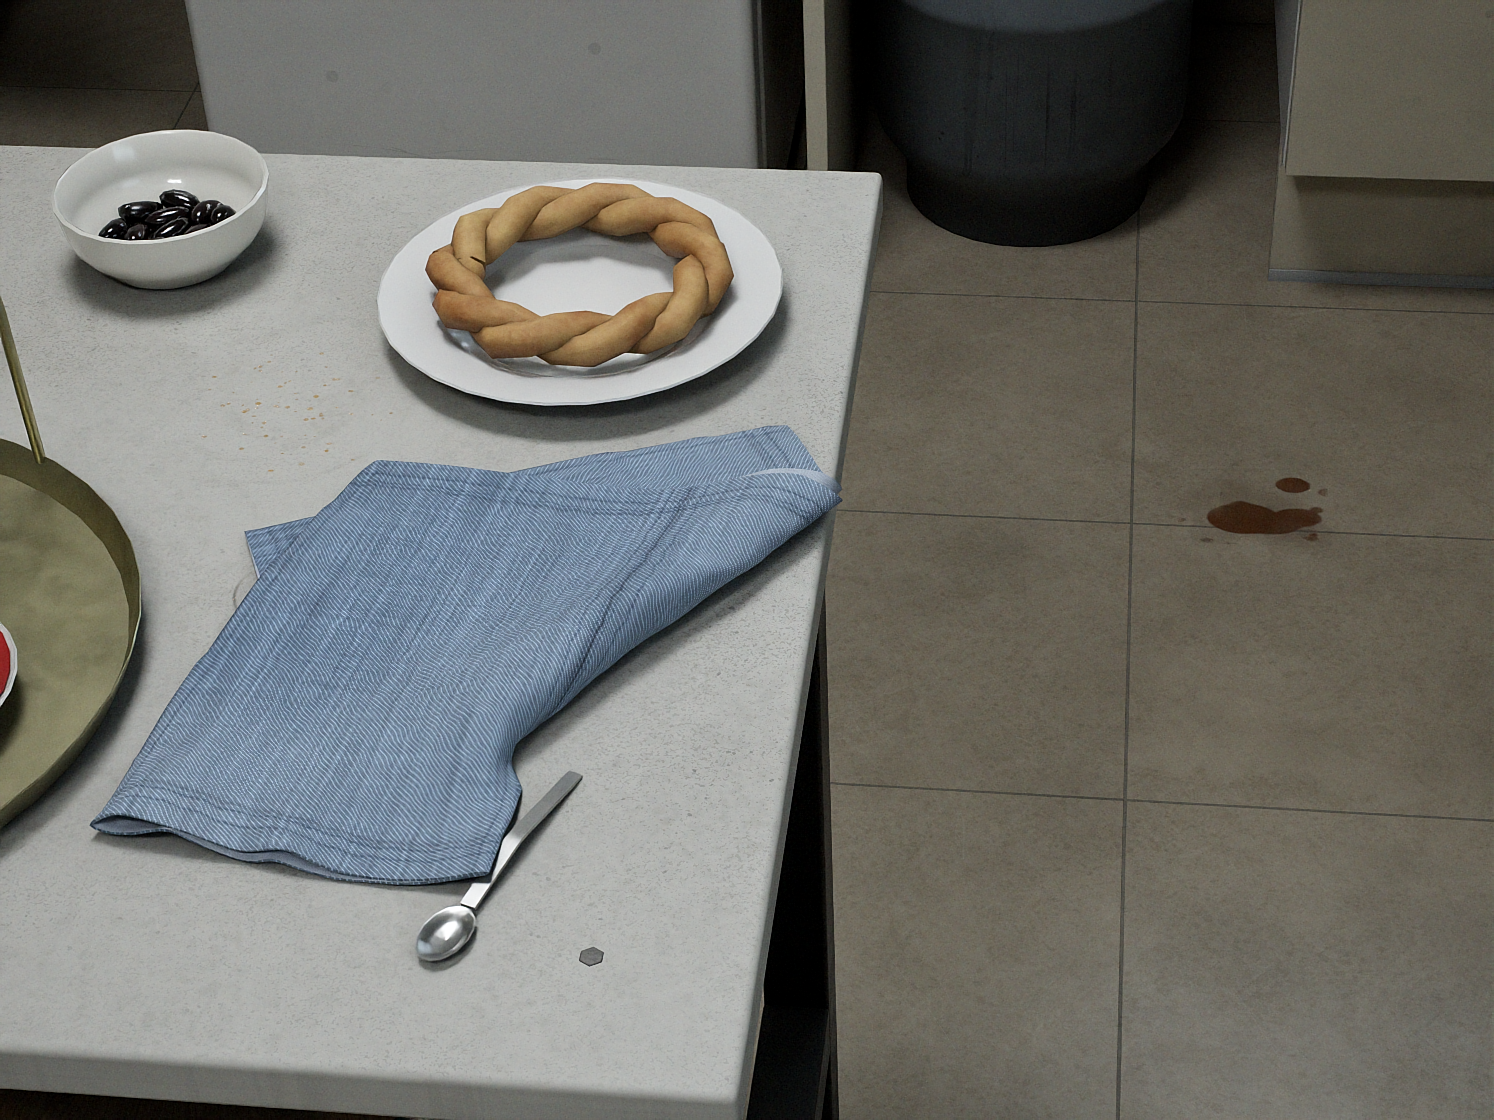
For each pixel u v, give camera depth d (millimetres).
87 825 1062
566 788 1064
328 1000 989
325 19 2426
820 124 2478
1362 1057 1877
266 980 998
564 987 990
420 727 1081
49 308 1338
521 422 1253
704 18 2382
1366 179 2522
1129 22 2493
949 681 2184
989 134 2552
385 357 1296
